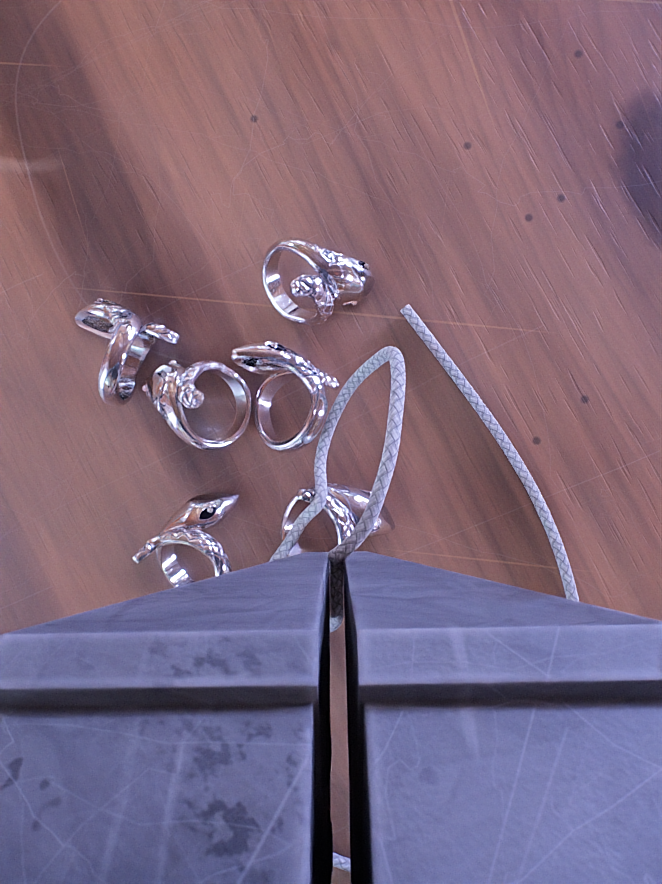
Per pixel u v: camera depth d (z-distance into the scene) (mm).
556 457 167
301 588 80
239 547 171
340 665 169
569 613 59
